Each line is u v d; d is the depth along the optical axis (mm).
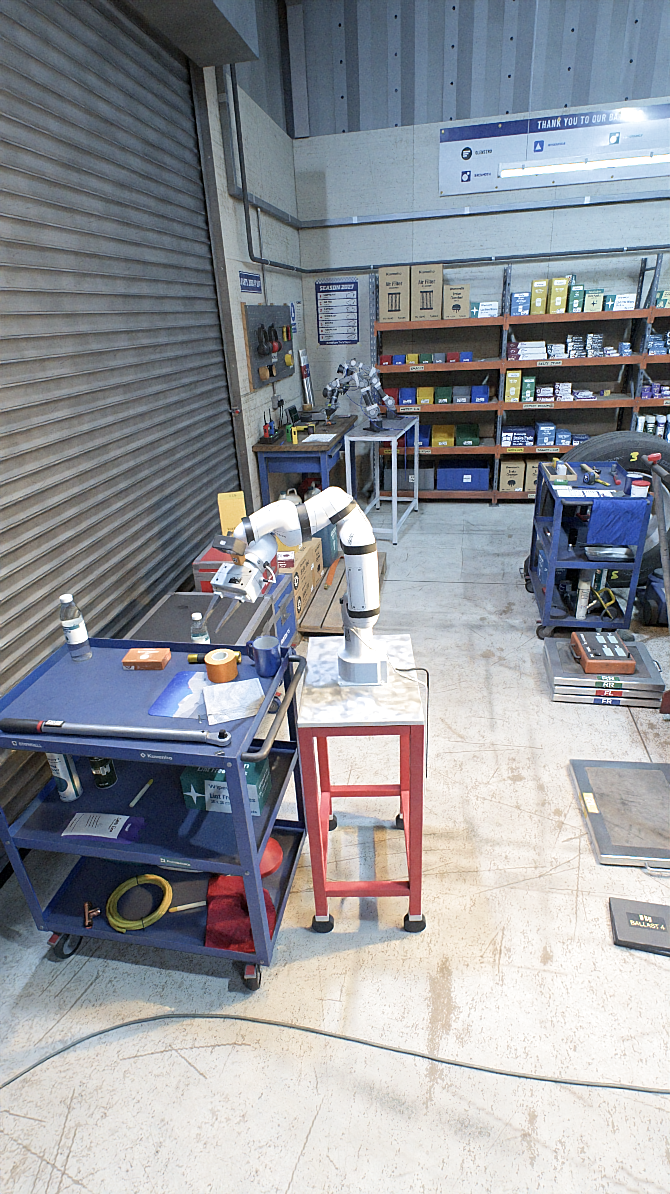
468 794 2400
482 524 5356
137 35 2892
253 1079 1539
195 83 3466
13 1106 1512
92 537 2663
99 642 1912
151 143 3029
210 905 1841
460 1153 1383
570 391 5429
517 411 5883
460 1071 1532
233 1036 1633
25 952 1885
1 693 2137
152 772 1895
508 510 5682
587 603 3353
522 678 3123
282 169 5011
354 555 1419
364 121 5134
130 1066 1580
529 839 2183
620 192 4994
